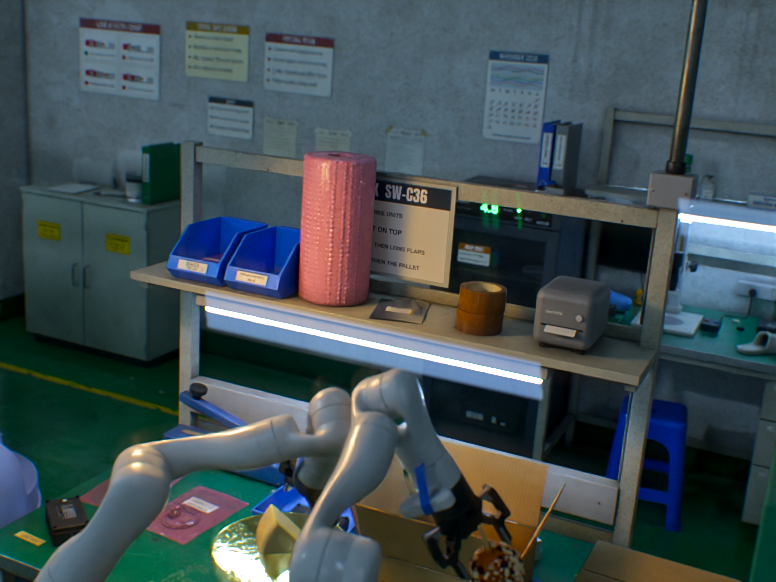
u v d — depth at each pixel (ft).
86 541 4.790
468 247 14.053
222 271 7.615
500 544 5.005
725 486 14.701
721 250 14.172
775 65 13.522
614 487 7.212
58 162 19.484
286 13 16.606
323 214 7.143
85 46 18.571
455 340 6.783
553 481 7.406
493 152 15.540
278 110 17.069
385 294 7.779
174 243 17.761
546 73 14.898
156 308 17.597
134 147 18.591
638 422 7.038
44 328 18.517
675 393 15.090
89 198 17.448
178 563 6.816
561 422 15.156
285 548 6.369
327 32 16.350
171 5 17.565
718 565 12.428
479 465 6.975
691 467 15.186
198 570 6.748
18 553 6.796
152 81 18.074
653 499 13.226
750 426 14.703
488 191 7.179
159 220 17.242
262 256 7.943
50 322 18.417
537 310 6.646
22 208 18.116
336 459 5.042
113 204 17.142
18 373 17.138
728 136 13.978
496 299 6.839
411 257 7.539
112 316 17.719
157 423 15.480
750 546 12.965
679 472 13.088
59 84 19.056
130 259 17.258
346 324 7.139
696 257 14.525
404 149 16.184
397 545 6.150
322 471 5.119
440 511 4.834
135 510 4.721
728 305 14.471
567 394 15.698
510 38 15.039
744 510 12.825
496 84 15.271
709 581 6.231
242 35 17.048
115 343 17.824
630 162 14.649
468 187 7.240
